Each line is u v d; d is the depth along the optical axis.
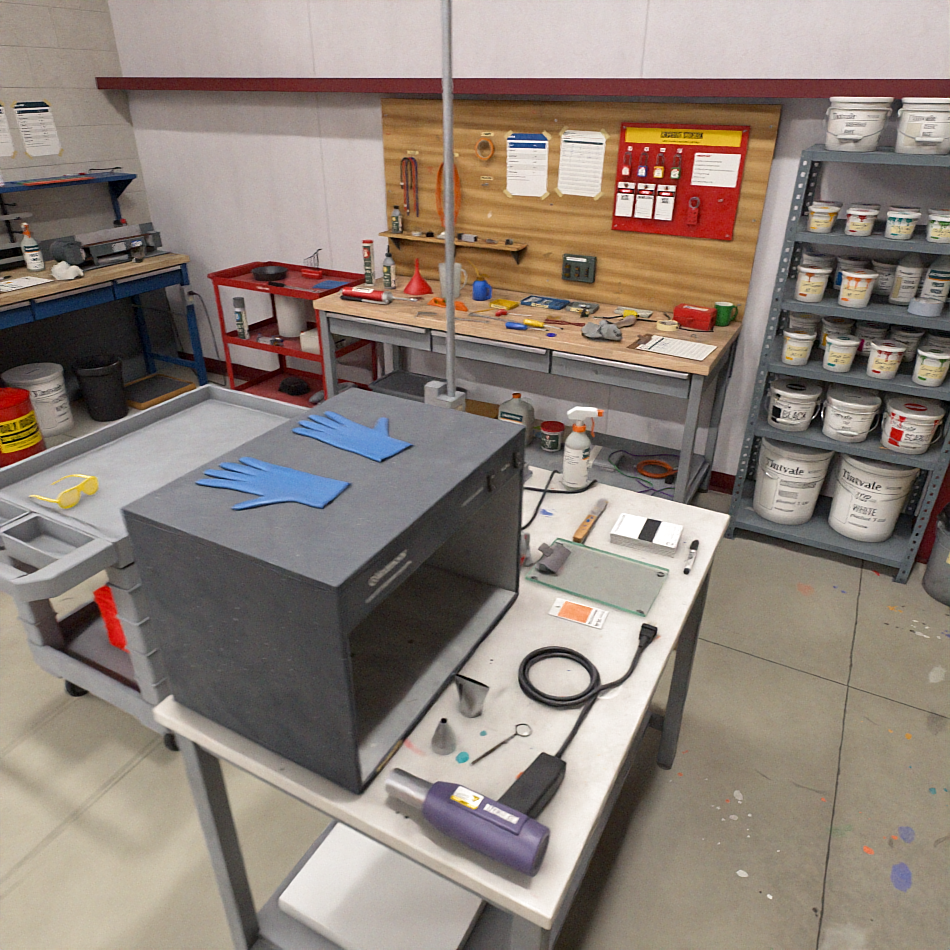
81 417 4.540
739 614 2.883
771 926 1.807
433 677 1.284
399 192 3.898
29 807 2.088
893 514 3.101
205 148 4.483
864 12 2.714
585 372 3.108
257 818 2.062
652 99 3.179
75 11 4.215
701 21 2.971
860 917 1.828
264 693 1.087
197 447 2.379
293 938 1.581
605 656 1.366
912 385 2.752
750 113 2.972
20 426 3.784
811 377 2.898
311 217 4.320
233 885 1.470
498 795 1.095
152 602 1.134
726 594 2.996
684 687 2.049
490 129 3.516
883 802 2.125
